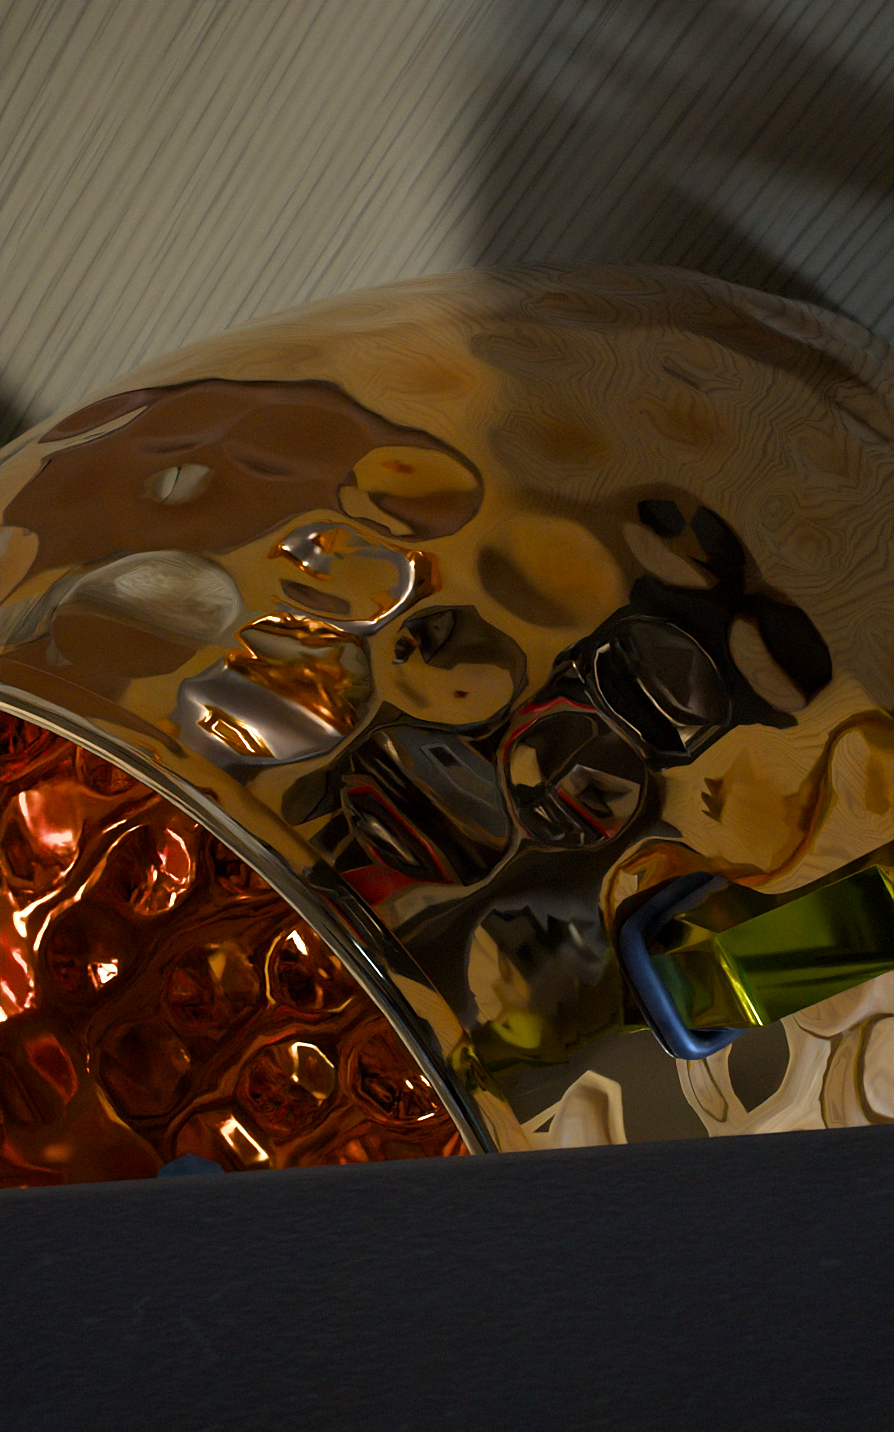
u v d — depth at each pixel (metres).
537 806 0.229
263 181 0.328
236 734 0.226
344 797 0.224
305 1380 0.092
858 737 0.244
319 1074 0.320
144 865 0.316
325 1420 0.090
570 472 0.245
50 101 0.339
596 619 0.236
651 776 0.232
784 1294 0.095
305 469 0.242
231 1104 0.316
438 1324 0.095
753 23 0.292
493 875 0.225
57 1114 0.306
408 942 0.221
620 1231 0.099
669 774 0.233
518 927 0.225
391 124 0.317
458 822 0.226
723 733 0.236
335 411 0.247
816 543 0.251
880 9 0.285
